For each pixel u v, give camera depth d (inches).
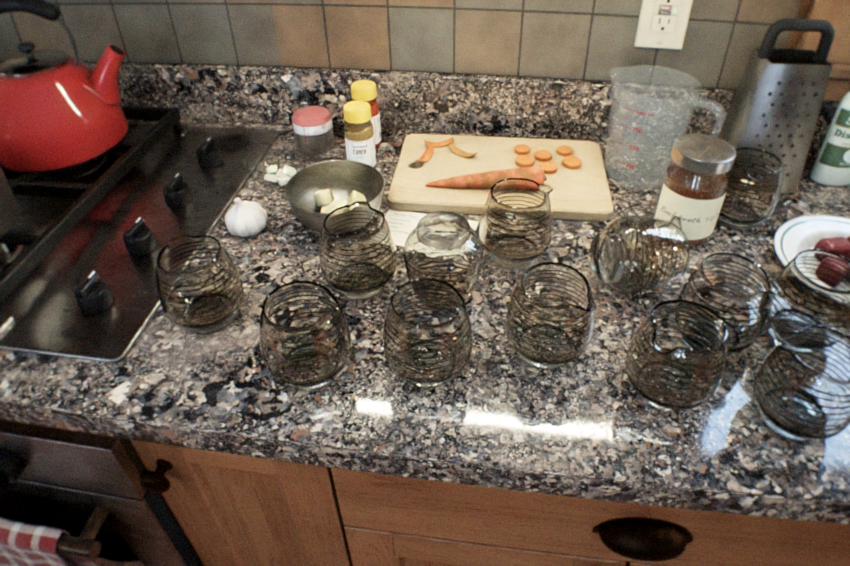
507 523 25.80
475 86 38.21
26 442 26.00
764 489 20.60
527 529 25.90
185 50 39.85
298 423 23.07
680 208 29.49
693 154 28.18
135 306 27.80
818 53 30.87
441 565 29.92
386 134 40.62
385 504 26.24
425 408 23.55
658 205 30.78
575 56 36.49
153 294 28.41
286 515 29.01
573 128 39.05
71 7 38.91
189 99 41.71
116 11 38.70
